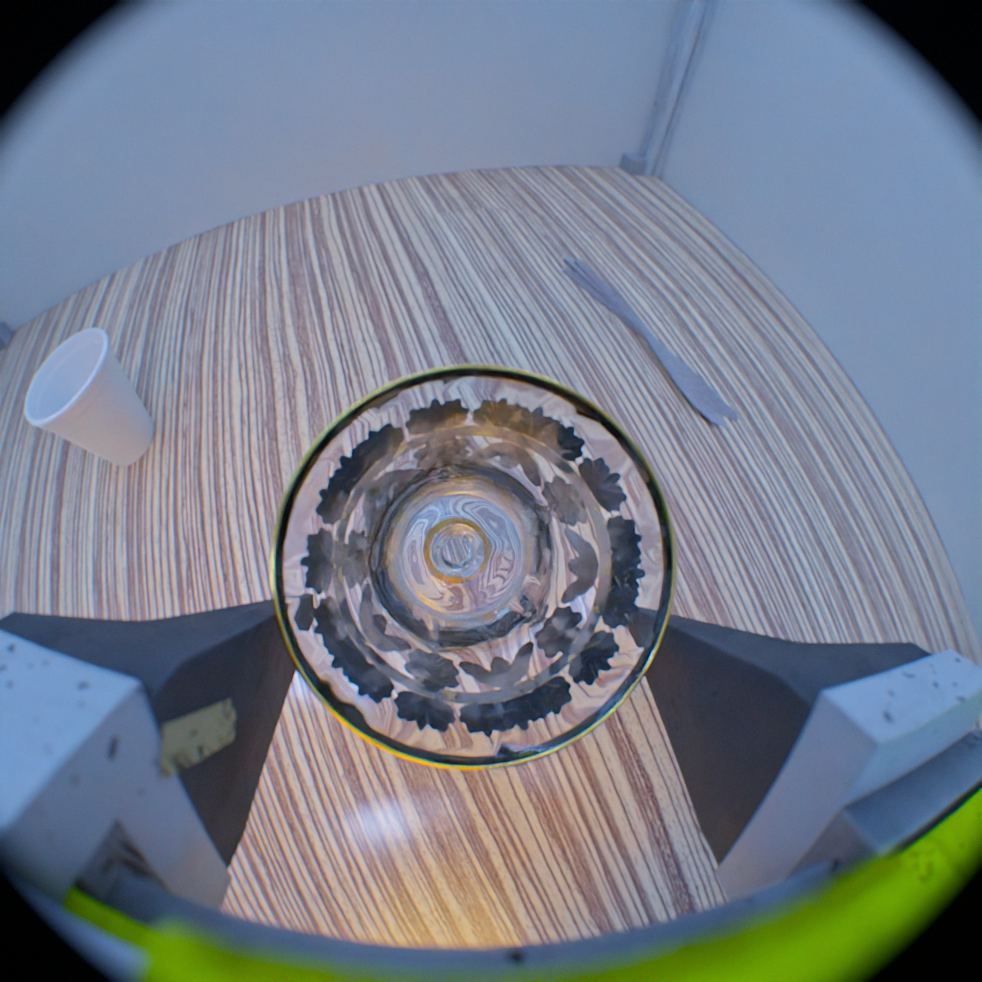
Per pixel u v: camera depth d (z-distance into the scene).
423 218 0.395
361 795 0.189
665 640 0.080
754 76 0.275
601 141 0.456
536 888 0.171
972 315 0.194
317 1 0.204
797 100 0.250
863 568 0.263
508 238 0.386
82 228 0.286
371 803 0.188
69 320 0.323
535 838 0.185
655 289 0.370
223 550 0.239
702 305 0.369
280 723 0.201
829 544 0.270
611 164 0.496
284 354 0.305
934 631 0.242
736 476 0.288
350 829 0.180
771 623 0.243
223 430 0.274
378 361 0.306
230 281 0.344
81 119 0.186
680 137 0.426
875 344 0.310
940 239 0.195
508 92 0.364
